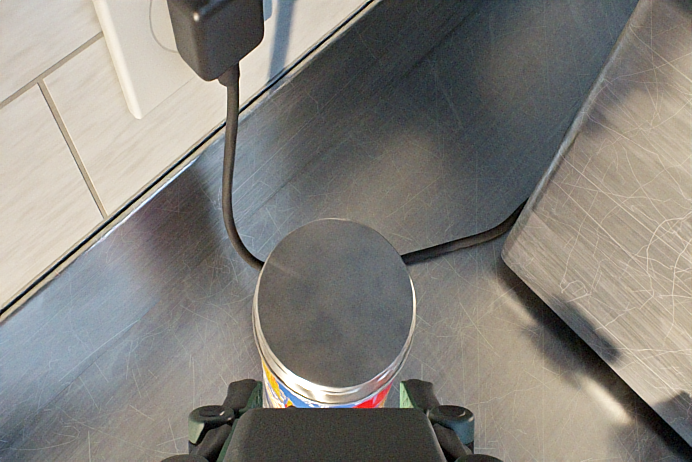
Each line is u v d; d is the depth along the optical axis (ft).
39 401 1.262
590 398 1.368
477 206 1.541
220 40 0.853
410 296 1.023
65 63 0.837
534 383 1.374
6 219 0.926
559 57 1.741
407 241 1.493
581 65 1.734
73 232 1.063
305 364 0.970
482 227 1.519
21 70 0.791
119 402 1.310
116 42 0.832
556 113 1.665
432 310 1.428
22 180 0.904
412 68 1.698
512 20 1.785
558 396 1.366
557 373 1.386
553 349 1.407
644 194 1.009
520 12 1.799
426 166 1.578
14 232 0.955
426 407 0.749
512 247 1.365
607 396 1.372
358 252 1.049
